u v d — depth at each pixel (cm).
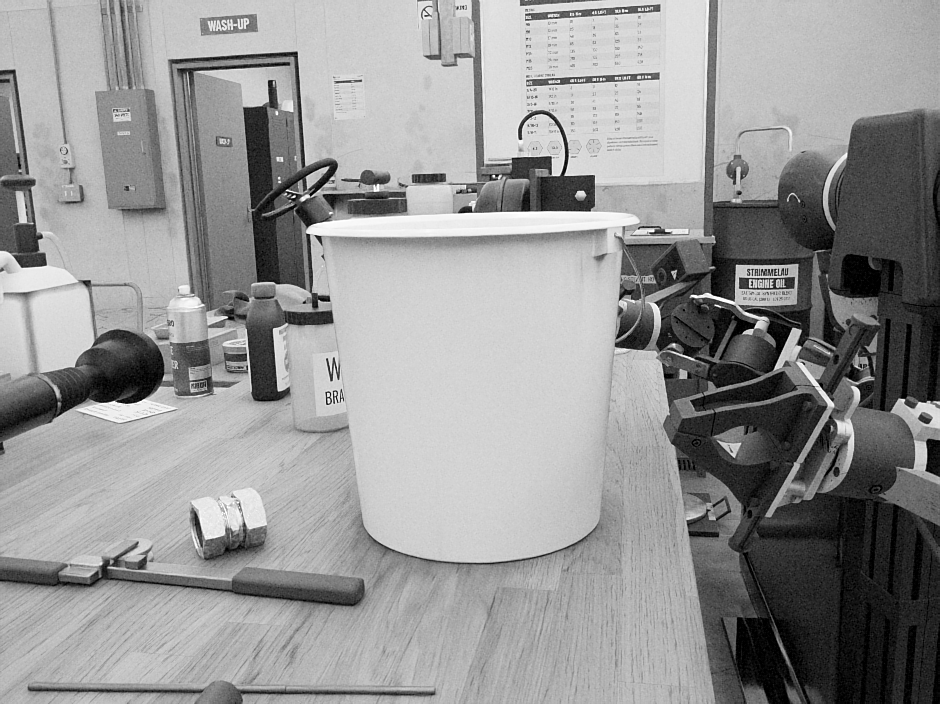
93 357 116.3
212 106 606.5
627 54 314.6
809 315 477.0
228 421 109.9
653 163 320.6
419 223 83.4
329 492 83.4
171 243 590.9
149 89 565.0
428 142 543.6
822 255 88.4
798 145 503.2
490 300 60.9
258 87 771.9
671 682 50.4
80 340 140.7
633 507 77.2
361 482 71.6
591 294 64.5
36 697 51.0
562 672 51.8
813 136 500.7
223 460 94.3
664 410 108.6
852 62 488.9
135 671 53.4
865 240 74.5
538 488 65.9
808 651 170.5
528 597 61.2
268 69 792.8
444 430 63.9
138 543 69.0
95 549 71.8
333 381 102.5
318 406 102.5
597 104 320.1
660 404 111.5
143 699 50.4
